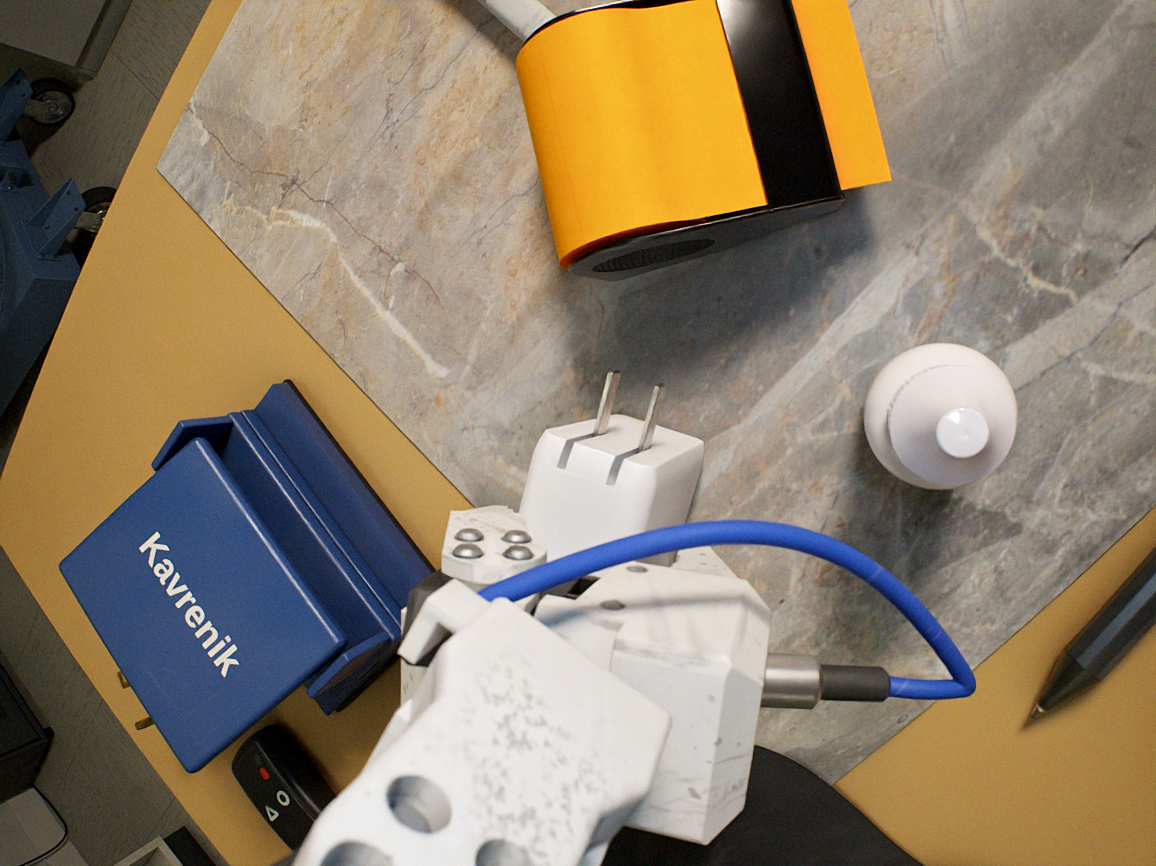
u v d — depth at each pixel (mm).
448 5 247
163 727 237
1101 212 182
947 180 196
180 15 1285
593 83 183
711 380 227
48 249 1285
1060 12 179
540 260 244
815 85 187
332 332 280
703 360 228
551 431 182
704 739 113
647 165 184
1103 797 196
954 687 139
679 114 187
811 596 223
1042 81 183
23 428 370
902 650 214
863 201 205
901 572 212
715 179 187
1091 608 194
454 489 267
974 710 208
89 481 350
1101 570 192
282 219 284
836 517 217
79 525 358
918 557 210
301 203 279
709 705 112
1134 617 178
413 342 266
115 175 1390
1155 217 177
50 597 377
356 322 275
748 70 185
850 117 187
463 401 261
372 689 293
